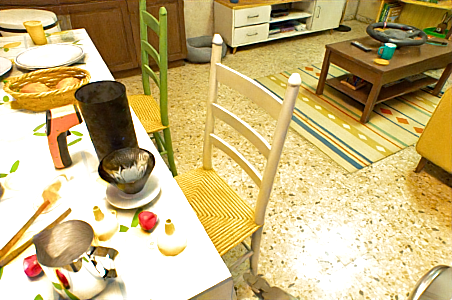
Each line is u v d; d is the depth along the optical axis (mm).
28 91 908
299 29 3561
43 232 452
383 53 2102
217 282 509
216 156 1933
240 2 3056
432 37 2486
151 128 1397
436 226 1530
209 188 1096
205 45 3293
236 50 3379
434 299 145
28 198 646
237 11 2963
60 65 1150
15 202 637
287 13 3390
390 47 2049
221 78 933
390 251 1414
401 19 3824
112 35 2479
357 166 1872
